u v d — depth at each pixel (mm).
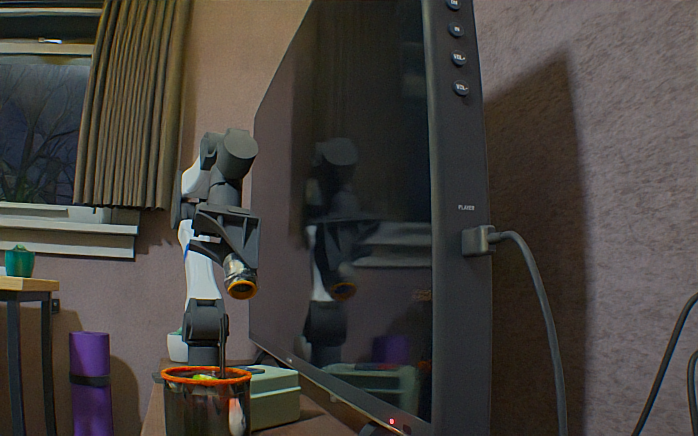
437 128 365
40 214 1364
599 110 491
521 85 626
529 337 585
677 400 363
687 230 377
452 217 357
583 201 513
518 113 632
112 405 1273
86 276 1309
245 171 820
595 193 495
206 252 809
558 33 552
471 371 344
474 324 350
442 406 334
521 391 586
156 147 1329
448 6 385
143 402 1303
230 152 784
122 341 1314
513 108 643
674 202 393
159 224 1399
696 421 250
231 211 787
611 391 444
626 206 452
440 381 337
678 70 385
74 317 1280
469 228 349
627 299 441
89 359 1126
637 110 438
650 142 423
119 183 1281
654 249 414
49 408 1109
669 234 397
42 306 1149
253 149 809
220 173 841
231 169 805
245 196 1490
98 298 1311
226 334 944
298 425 630
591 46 499
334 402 779
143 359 1325
